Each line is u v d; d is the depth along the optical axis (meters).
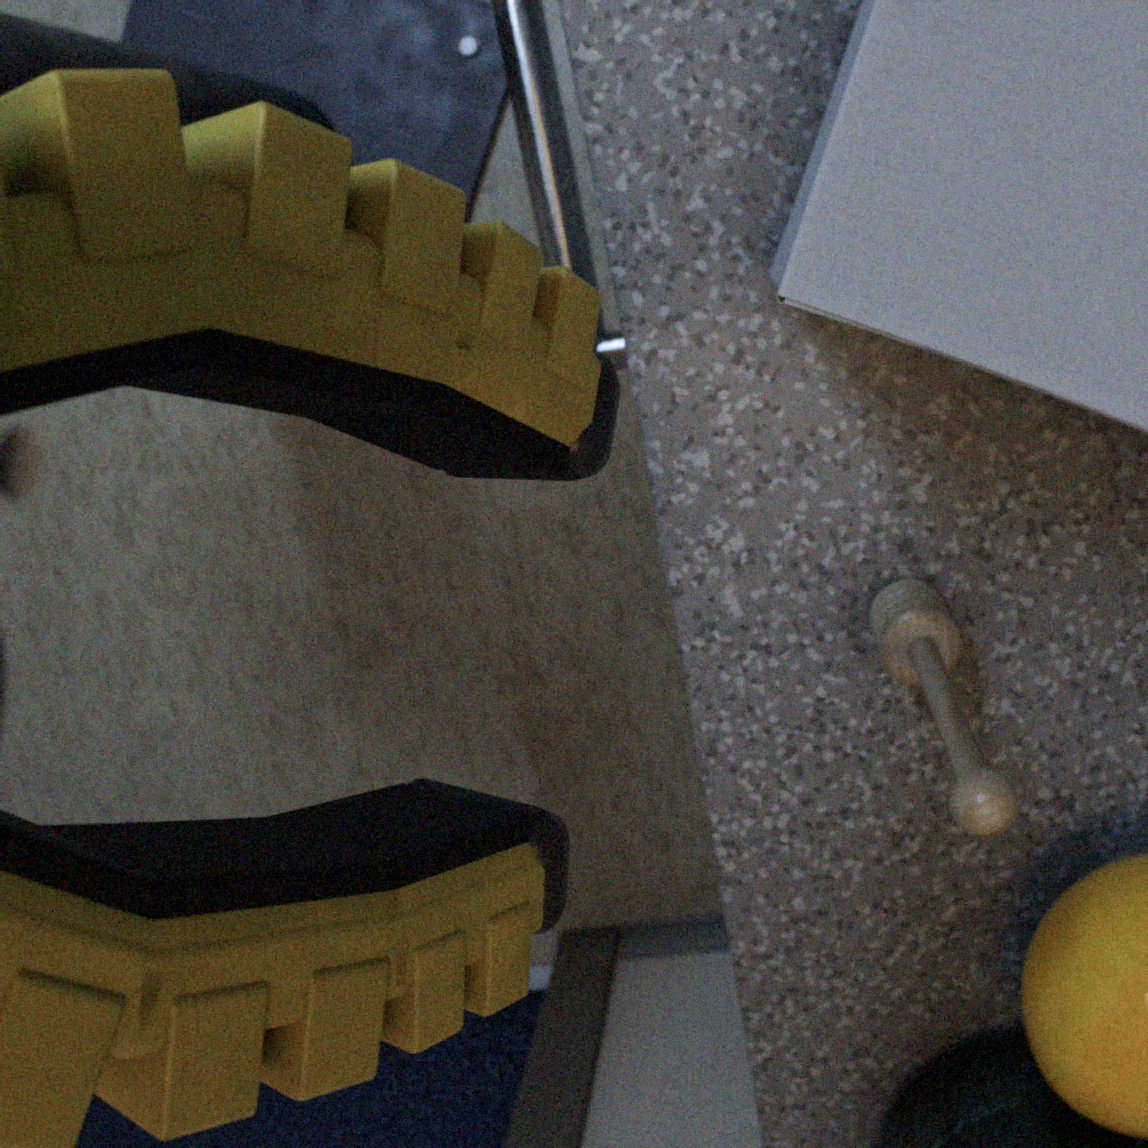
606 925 1.381
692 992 1.232
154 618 1.347
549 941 1.401
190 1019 0.077
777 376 0.274
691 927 1.339
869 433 0.274
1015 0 0.152
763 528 0.286
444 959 0.101
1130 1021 0.239
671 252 0.268
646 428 0.283
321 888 0.090
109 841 0.086
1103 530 0.272
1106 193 0.158
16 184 0.067
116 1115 1.640
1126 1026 0.240
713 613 0.295
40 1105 0.066
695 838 1.325
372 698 1.333
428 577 1.275
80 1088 0.069
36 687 1.408
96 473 1.300
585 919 1.383
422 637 1.299
